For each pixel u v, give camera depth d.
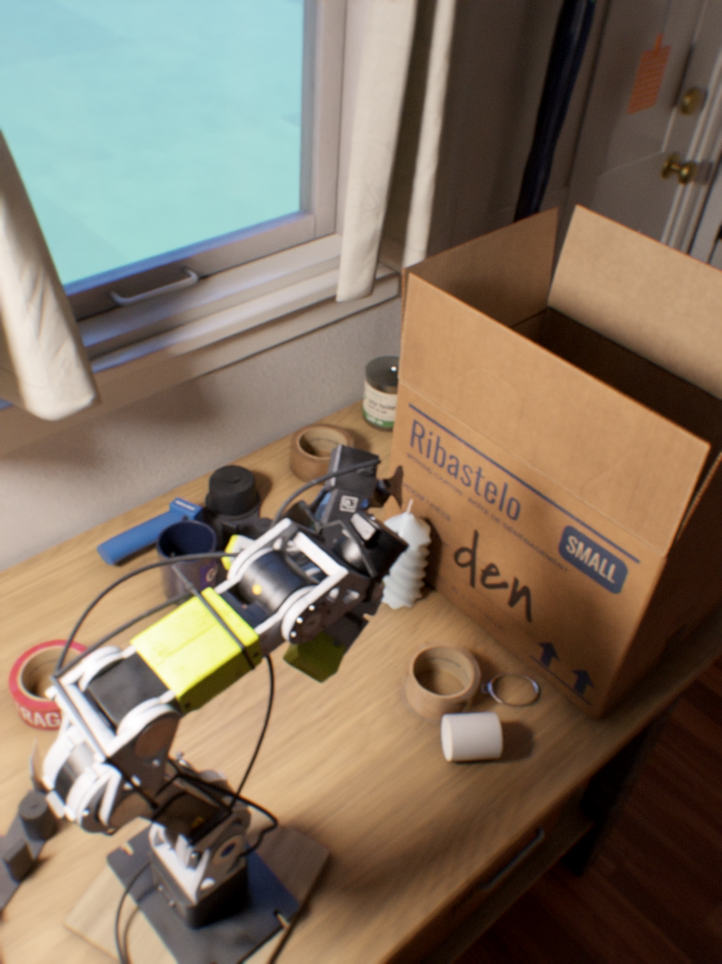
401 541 0.804
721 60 1.898
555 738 1.151
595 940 1.691
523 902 1.735
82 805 0.682
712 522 1.025
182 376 1.334
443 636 1.261
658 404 1.266
